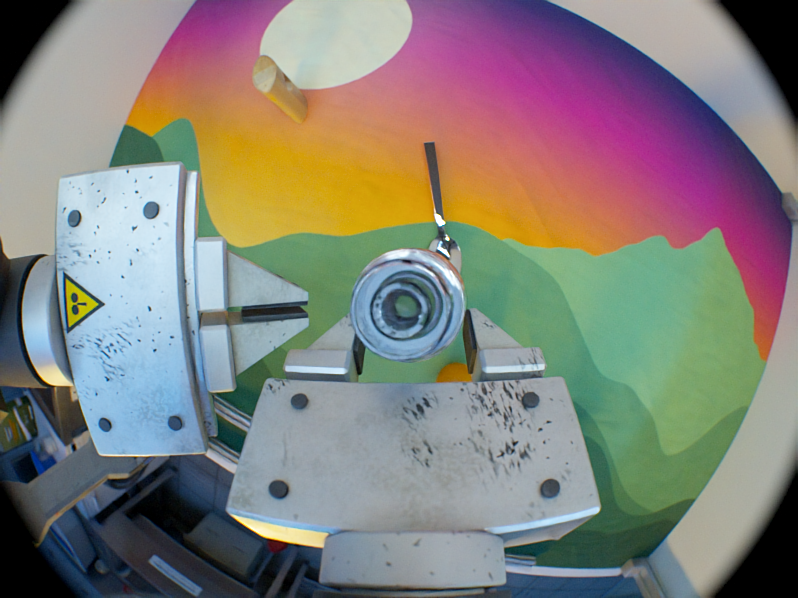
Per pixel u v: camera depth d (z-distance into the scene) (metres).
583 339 0.395
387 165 0.403
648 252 0.369
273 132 0.416
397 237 0.411
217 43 0.411
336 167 0.411
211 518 1.581
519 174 0.384
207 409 0.118
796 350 0.246
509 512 0.074
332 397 0.110
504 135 0.381
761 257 0.325
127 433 0.092
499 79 0.371
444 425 0.100
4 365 0.052
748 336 0.345
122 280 0.087
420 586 0.053
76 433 0.805
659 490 0.397
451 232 0.403
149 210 0.087
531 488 0.079
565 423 0.095
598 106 0.355
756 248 0.326
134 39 0.338
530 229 0.390
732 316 0.350
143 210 0.086
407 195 0.404
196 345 0.113
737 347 0.352
